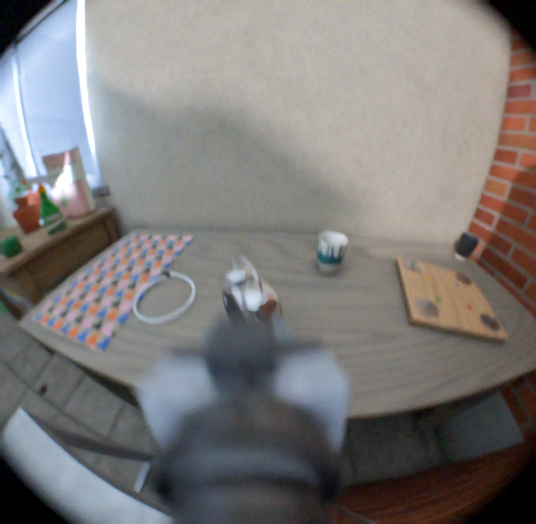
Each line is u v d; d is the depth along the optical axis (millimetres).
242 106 515
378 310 386
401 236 707
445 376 231
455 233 663
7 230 568
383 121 492
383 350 298
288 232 737
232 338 76
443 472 300
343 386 67
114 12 289
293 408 56
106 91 466
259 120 537
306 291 446
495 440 279
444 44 297
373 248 637
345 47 380
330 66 421
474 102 376
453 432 474
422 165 545
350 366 278
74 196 558
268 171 628
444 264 546
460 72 335
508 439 236
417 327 334
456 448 418
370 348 305
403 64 375
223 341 73
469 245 525
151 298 408
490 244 513
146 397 60
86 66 396
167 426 60
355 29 341
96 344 277
